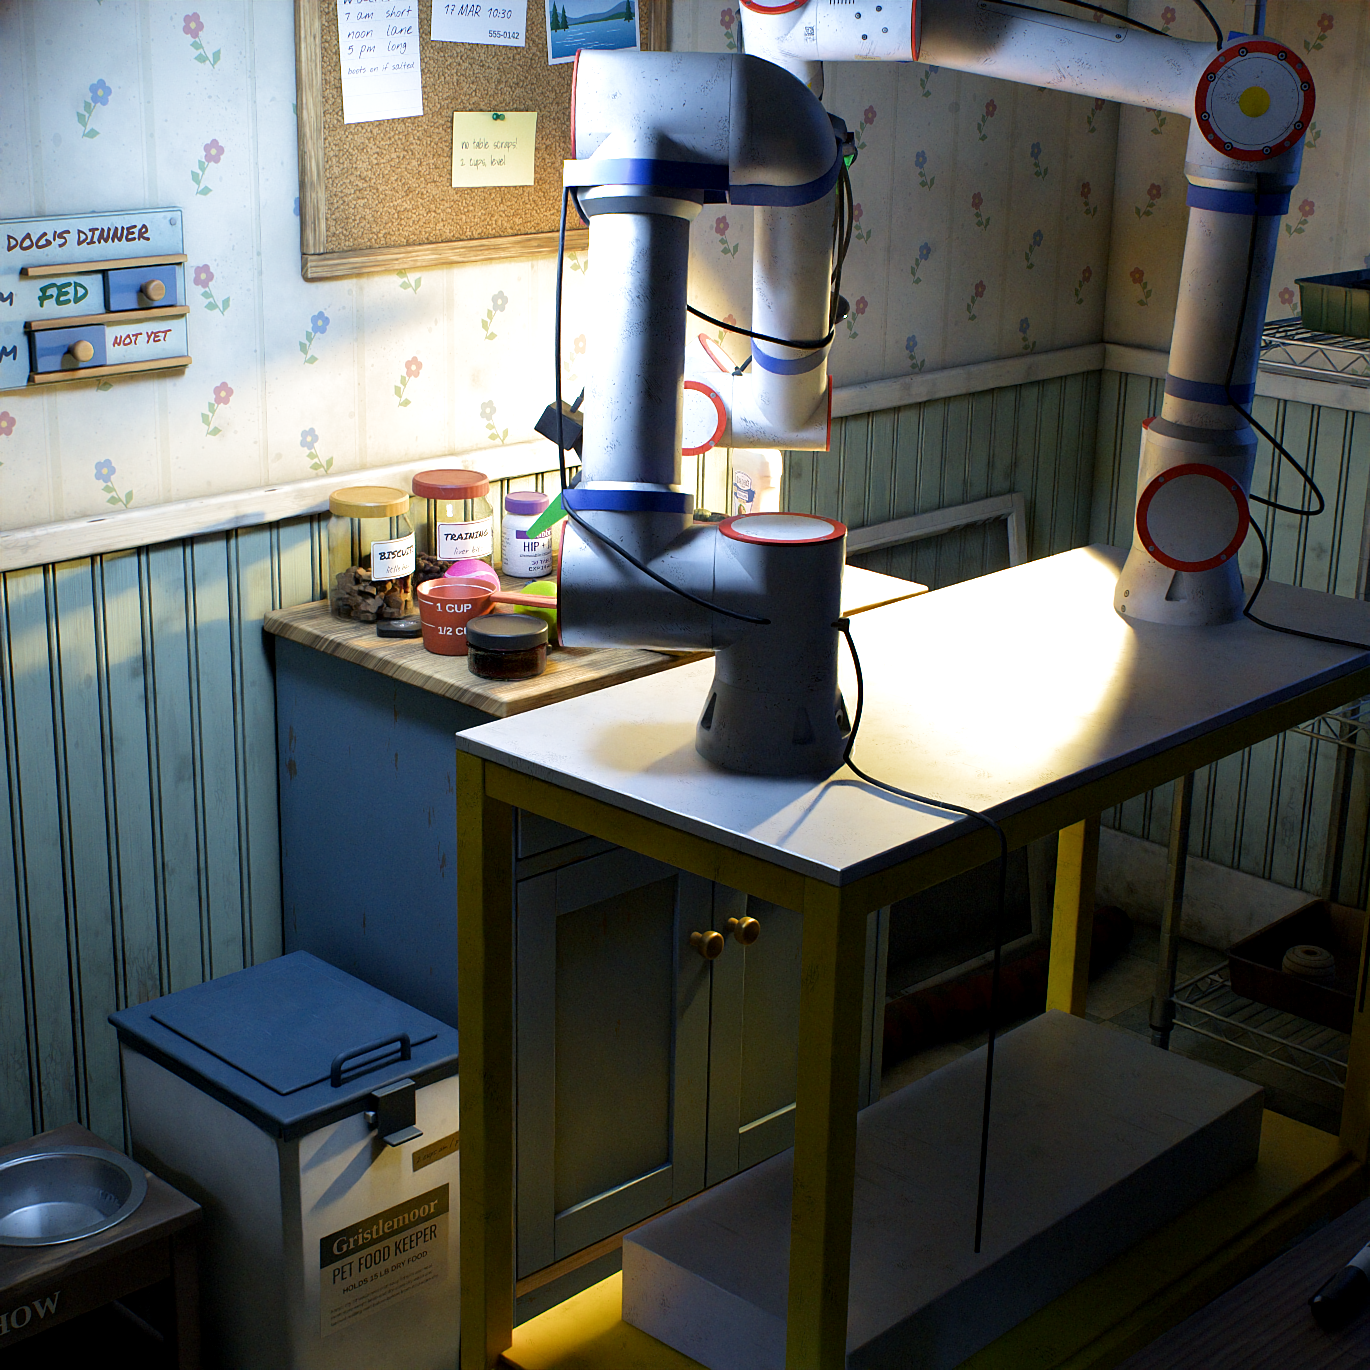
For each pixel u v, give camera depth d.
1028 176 3.487
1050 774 2.142
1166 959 3.216
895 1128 2.675
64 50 2.349
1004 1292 2.441
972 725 2.270
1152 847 3.827
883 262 3.302
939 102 3.306
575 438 2.551
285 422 2.644
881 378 3.357
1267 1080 3.352
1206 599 2.613
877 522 3.414
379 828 2.603
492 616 2.477
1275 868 3.675
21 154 2.342
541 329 2.881
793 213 2.169
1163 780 2.273
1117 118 3.608
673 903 2.676
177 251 2.479
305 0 2.515
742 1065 2.835
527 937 2.510
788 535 2.102
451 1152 2.510
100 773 2.570
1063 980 3.109
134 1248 2.384
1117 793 2.214
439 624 2.497
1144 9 3.542
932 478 3.480
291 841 2.737
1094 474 3.770
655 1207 2.769
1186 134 3.534
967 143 3.370
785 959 2.846
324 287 2.639
